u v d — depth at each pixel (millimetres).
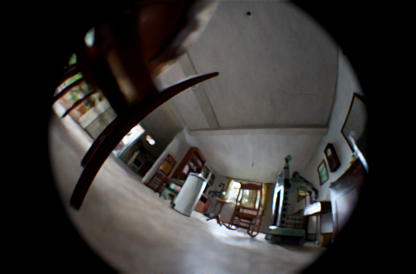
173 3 191
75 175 159
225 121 2585
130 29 140
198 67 1788
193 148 3340
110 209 209
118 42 135
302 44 715
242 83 1710
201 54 1553
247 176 4242
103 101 161
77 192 94
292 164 2560
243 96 1900
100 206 174
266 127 2056
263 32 886
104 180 385
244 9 692
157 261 123
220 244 474
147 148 4918
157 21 279
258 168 3465
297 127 1651
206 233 673
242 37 1082
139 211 400
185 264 158
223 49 1355
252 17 759
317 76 903
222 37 1190
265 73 1382
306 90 1181
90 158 141
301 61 915
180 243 297
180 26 292
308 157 2078
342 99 678
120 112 452
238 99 1998
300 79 1124
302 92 1249
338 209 401
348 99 542
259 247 556
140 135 4597
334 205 494
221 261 236
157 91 301
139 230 226
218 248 388
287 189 1254
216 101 2259
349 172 398
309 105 1313
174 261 154
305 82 1104
